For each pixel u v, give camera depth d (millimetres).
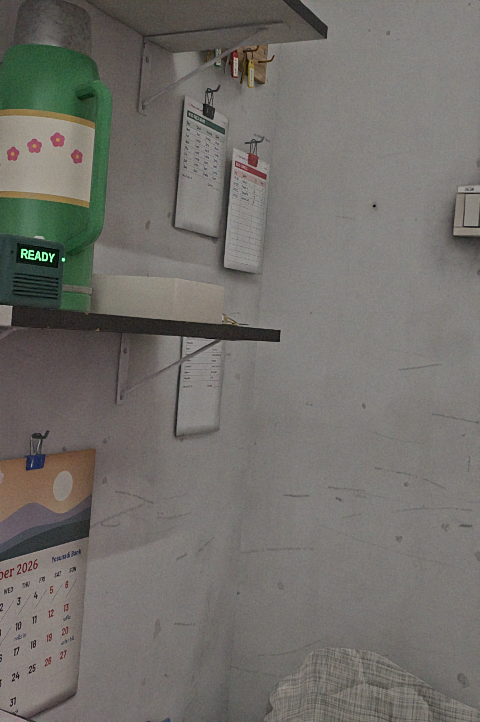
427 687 1475
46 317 801
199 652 1600
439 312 1532
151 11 1172
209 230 1485
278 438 1677
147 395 1371
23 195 930
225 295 1569
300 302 1657
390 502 1572
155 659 1463
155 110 1322
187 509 1514
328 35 1634
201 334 1056
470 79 1510
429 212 1542
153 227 1345
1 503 1086
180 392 1447
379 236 1585
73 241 936
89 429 1245
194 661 1586
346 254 1614
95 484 1270
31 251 805
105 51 1202
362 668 1523
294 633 1658
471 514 1504
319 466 1637
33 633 1163
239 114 1556
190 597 1551
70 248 943
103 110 912
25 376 1116
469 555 1505
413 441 1553
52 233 939
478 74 1503
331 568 1624
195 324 1041
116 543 1331
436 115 1537
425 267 1545
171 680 1517
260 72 1584
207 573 1600
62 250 835
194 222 1439
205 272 1498
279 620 1673
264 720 1389
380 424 1582
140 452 1368
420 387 1547
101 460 1278
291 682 1514
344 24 1619
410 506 1555
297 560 1657
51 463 1166
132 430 1342
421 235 1548
